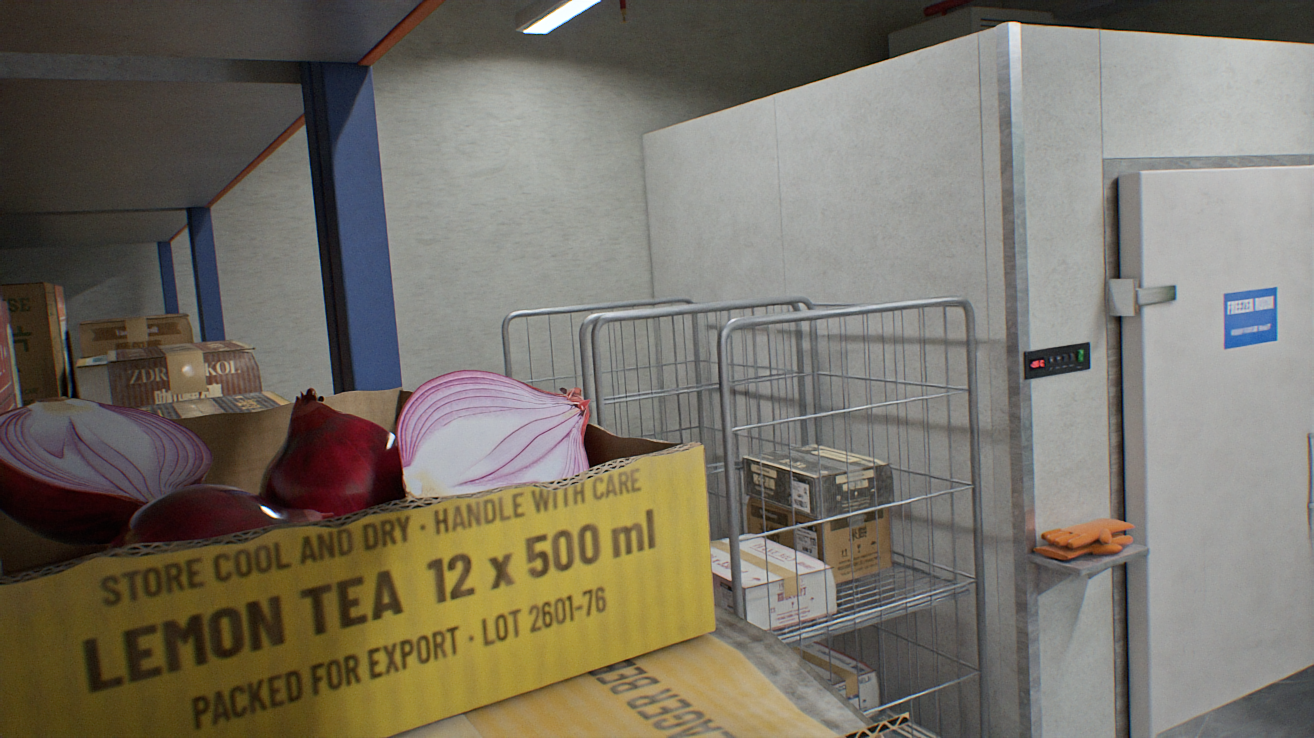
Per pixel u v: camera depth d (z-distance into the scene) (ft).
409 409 1.268
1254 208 9.489
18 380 6.176
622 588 1.069
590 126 13.411
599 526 1.049
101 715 0.802
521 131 12.951
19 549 1.593
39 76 2.530
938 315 9.245
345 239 2.623
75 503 1.198
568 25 13.176
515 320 13.062
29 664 0.773
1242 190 9.383
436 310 12.553
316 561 0.889
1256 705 9.979
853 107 9.945
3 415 1.260
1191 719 9.474
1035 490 8.666
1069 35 8.539
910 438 9.758
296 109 3.232
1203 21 13.897
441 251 12.540
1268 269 9.654
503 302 12.969
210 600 0.842
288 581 0.877
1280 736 10.217
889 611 8.461
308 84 2.732
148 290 11.000
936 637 9.488
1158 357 8.934
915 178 9.307
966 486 8.776
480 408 1.293
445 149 12.489
